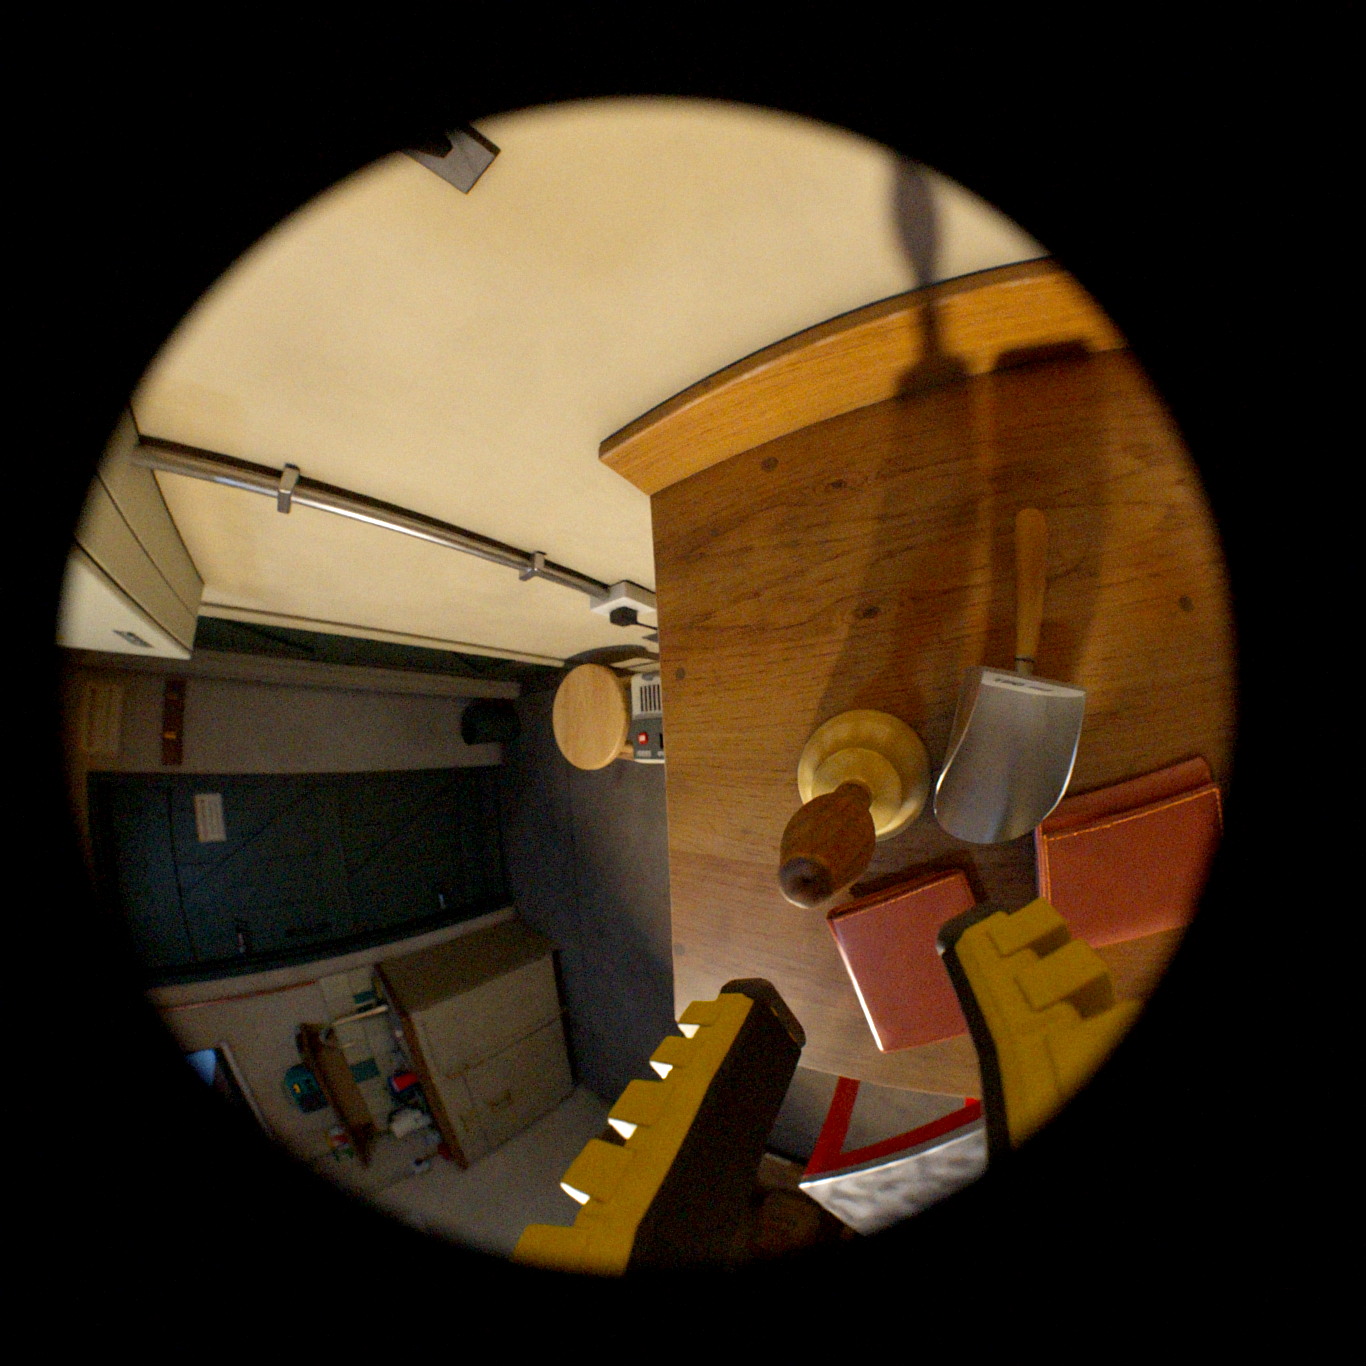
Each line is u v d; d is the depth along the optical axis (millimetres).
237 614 422
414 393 178
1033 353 102
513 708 1999
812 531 216
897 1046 127
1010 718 137
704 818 252
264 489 191
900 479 178
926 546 170
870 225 78
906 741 165
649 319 152
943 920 134
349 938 1177
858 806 84
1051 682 99
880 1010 139
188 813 762
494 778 2060
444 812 1751
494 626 723
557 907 1650
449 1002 1079
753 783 231
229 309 65
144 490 120
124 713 565
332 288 87
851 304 127
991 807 138
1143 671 88
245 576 338
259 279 61
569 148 54
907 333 124
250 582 357
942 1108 490
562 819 1656
